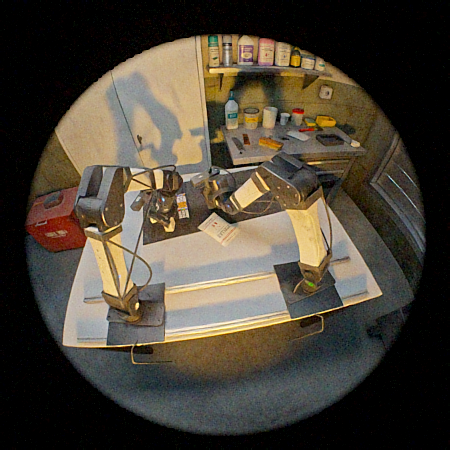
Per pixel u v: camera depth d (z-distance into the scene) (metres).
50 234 1.442
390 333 0.931
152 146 1.025
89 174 0.336
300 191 0.354
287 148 1.124
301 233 0.443
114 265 0.401
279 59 0.936
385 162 1.511
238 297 0.608
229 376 1.078
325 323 1.248
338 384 0.991
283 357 1.133
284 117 1.301
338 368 1.057
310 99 1.288
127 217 0.852
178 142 1.037
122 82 0.721
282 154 0.405
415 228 1.324
